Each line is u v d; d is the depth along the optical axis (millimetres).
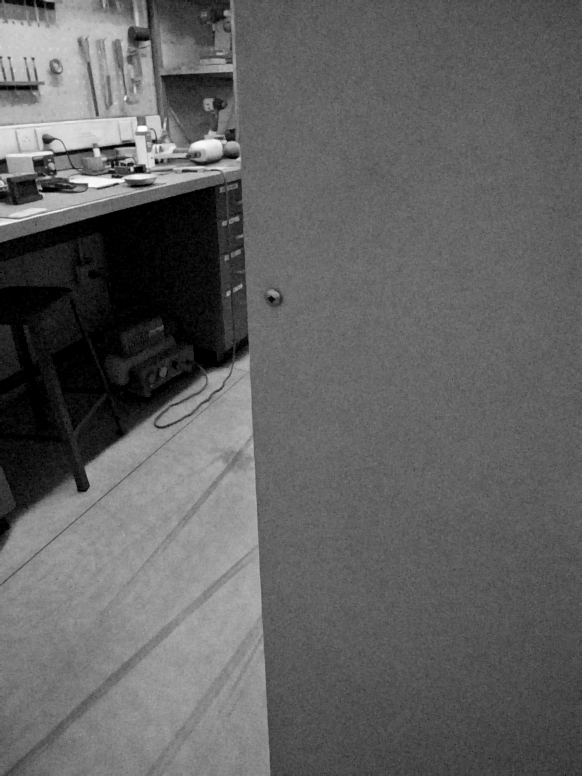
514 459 264
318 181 243
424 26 195
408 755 441
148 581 1360
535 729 352
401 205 231
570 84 182
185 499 1641
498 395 252
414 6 193
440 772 431
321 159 237
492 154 205
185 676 1131
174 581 1360
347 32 207
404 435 288
